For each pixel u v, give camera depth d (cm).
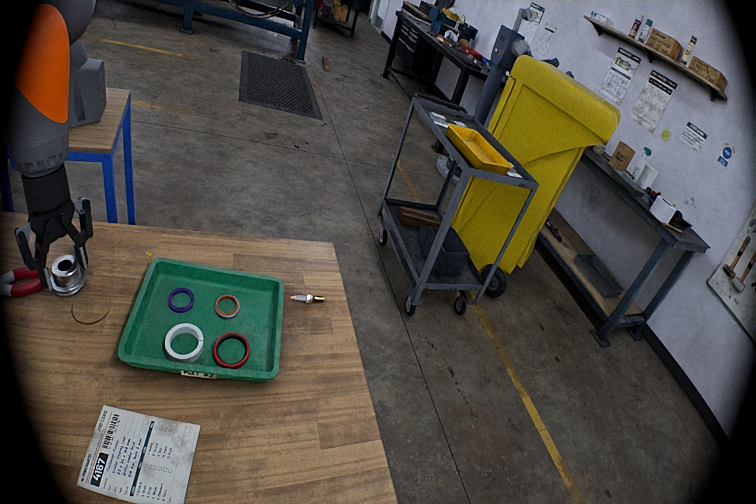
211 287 66.7
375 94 512.6
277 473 48.7
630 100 321.5
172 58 355.5
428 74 663.2
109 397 46.2
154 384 50.4
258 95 362.3
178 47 382.7
